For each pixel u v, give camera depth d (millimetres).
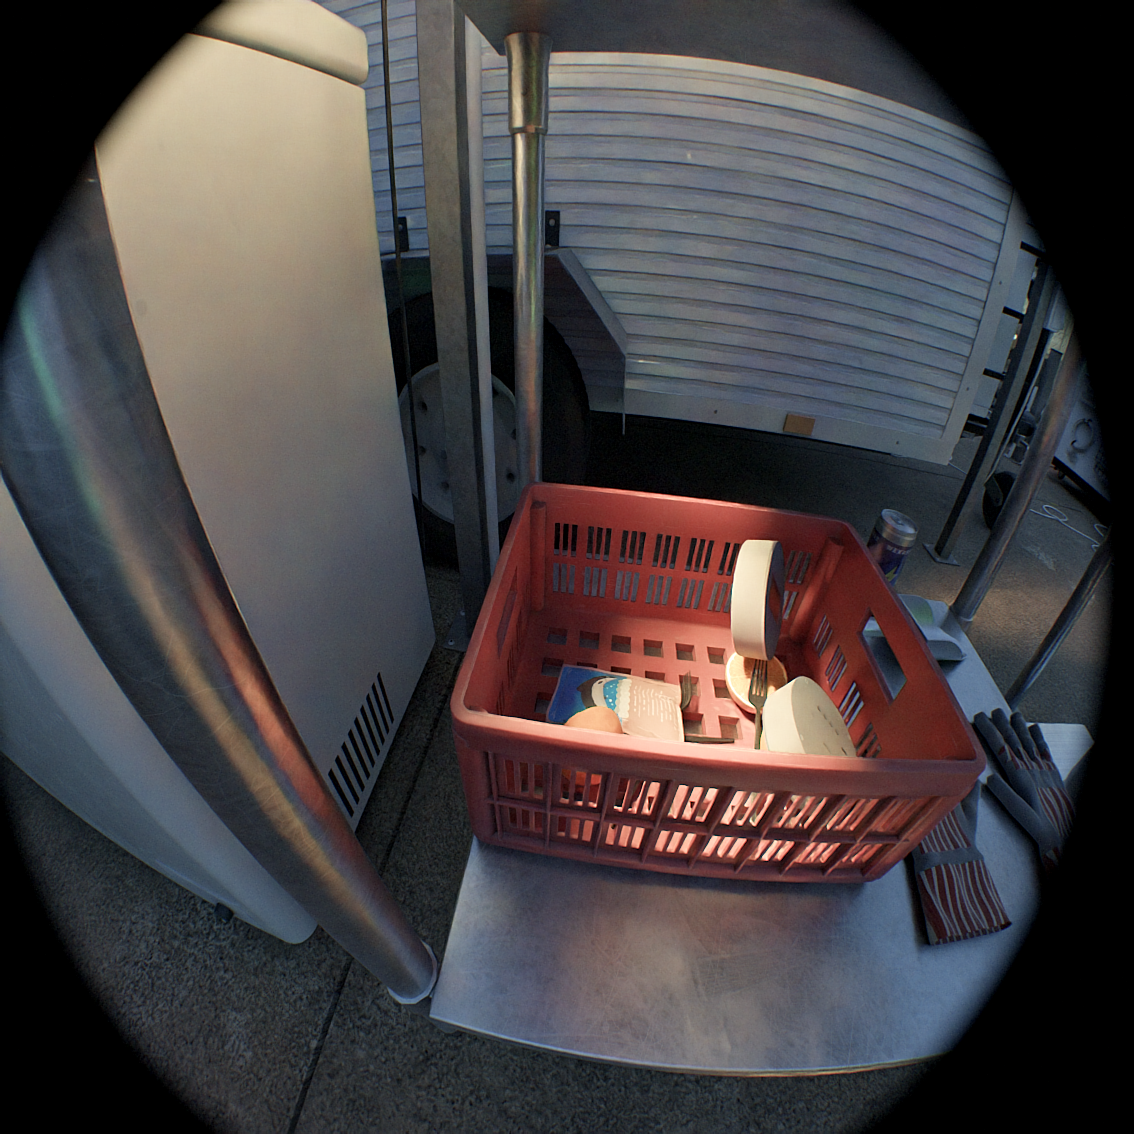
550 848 353
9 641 177
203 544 95
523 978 299
